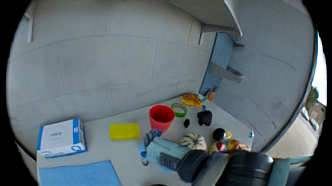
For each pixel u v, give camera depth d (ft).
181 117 1.602
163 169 0.756
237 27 0.990
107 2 0.569
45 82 0.423
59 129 0.522
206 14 1.027
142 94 1.524
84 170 0.432
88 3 0.440
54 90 0.553
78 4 0.367
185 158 0.359
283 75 1.576
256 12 1.768
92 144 0.769
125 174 0.614
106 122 1.147
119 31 0.851
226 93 3.998
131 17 0.839
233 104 3.740
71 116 0.823
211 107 2.041
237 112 3.581
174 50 1.493
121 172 0.620
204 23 1.502
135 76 1.287
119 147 0.885
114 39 0.864
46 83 0.438
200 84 2.713
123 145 0.927
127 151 0.872
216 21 1.158
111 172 0.568
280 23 1.002
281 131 1.475
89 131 0.904
